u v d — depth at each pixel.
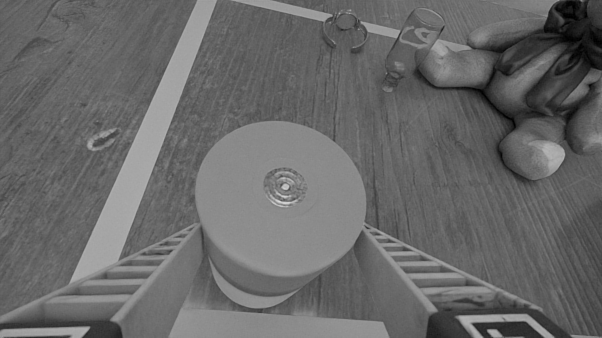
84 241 0.213
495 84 0.377
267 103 0.324
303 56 0.383
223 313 0.205
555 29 0.337
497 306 0.078
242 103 0.317
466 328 0.064
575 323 0.254
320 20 0.438
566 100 0.340
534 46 0.339
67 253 0.207
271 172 0.129
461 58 0.380
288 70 0.362
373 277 0.110
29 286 0.192
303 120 0.321
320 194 0.128
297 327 0.210
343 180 0.135
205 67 0.336
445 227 0.281
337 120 0.331
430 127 0.356
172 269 0.095
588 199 0.342
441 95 0.396
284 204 0.122
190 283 0.115
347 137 0.320
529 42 0.344
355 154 0.309
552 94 0.329
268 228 0.114
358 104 0.353
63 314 0.072
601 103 0.326
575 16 0.331
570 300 0.265
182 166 0.262
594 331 0.253
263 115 0.313
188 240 0.112
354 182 0.135
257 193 0.122
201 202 0.114
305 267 0.109
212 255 0.132
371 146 0.320
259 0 0.435
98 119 0.271
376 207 0.278
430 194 0.300
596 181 0.362
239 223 0.113
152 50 0.334
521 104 0.361
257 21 0.405
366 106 0.354
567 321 0.253
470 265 0.264
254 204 0.119
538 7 0.776
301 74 0.362
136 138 0.267
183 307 0.203
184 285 0.107
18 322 0.067
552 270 0.279
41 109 0.265
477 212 0.299
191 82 0.319
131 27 0.348
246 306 0.194
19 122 0.254
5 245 0.202
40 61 0.294
